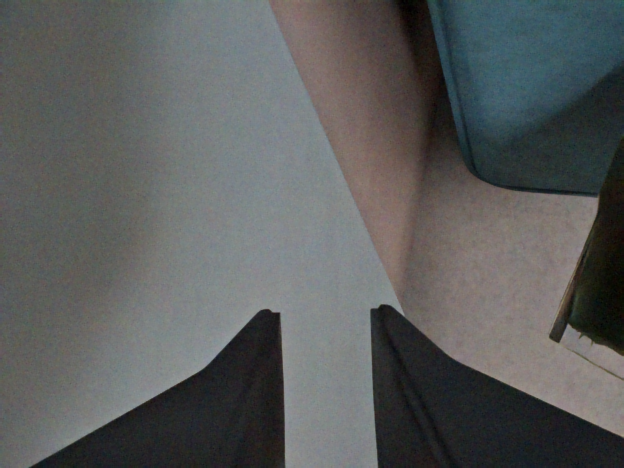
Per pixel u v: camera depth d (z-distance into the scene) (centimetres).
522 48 46.5
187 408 11.5
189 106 29.7
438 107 68.0
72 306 24.7
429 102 65.9
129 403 27.9
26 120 22.2
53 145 23.3
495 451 10.0
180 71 29.0
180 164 29.5
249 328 14.5
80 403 25.4
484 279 63.4
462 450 10.1
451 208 65.4
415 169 63.8
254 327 14.6
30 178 22.6
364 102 51.8
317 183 41.4
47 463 10.1
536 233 63.9
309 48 43.3
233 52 32.4
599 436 10.3
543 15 44.2
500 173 56.8
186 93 29.5
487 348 61.9
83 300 25.1
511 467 9.6
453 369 12.5
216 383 12.3
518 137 53.2
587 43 45.4
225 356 13.3
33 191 22.7
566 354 61.0
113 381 26.9
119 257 26.6
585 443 10.1
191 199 30.4
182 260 30.2
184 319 30.7
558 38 45.4
